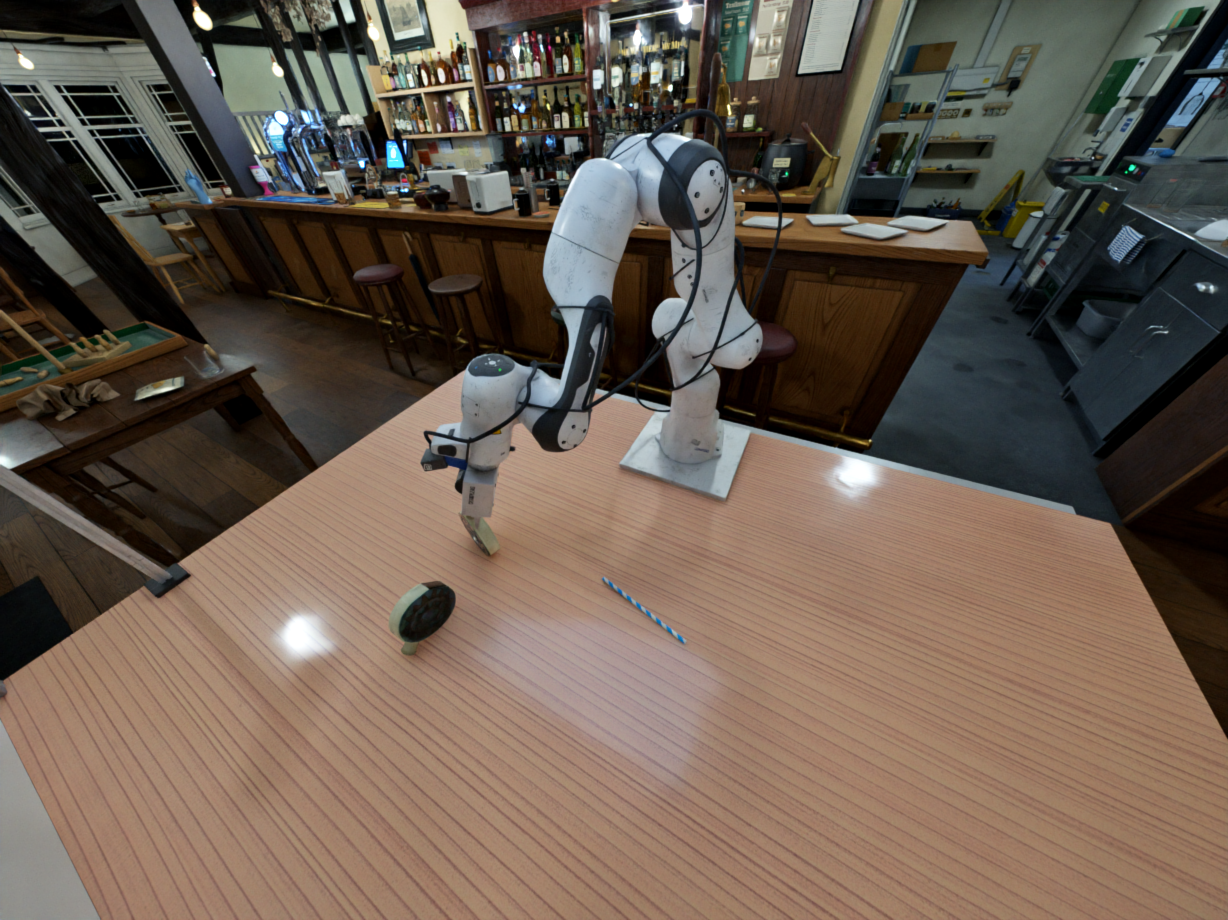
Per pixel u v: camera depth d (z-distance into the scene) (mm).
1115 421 1941
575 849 497
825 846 487
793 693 614
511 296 2713
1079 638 653
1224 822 485
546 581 785
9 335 4229
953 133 5396
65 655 722
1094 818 493
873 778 533
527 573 801
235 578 829
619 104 3105
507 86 3538
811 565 781
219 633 738
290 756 587
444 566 824
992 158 5444
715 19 2731
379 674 668
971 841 484
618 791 537
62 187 1811
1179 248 1916
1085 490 1867
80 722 636
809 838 493
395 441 1160
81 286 5578
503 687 643
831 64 2588
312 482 1043
